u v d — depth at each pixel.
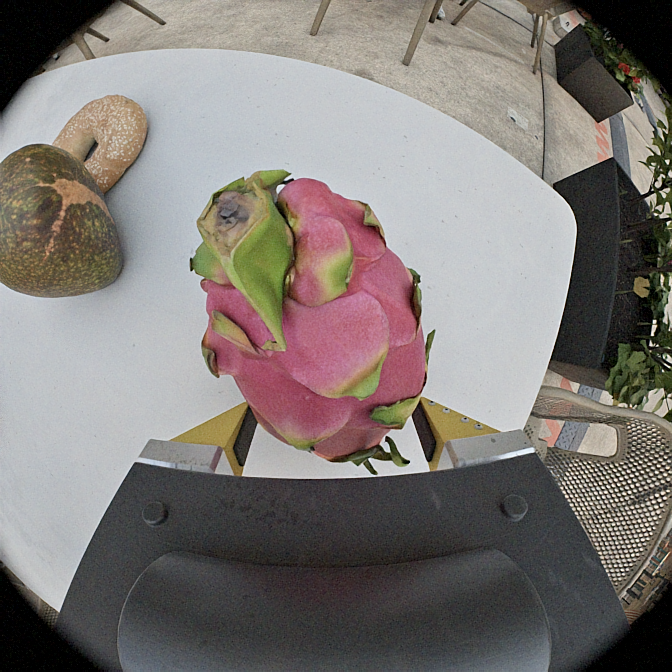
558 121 0.934
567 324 0.772
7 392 0.115
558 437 1.072
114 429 0.134
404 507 0.050
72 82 0.092
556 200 0.157
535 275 0.159
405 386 0.078
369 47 0.787
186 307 0.135
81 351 0.126
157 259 0.130
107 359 0.130
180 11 0.601
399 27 0.783
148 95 0.113
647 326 0.673
